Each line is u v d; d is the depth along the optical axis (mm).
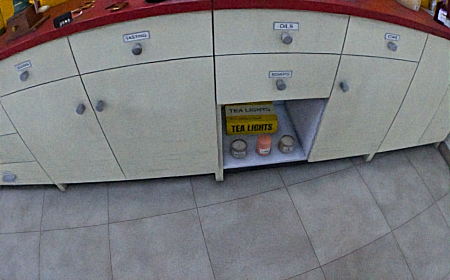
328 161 1371
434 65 838
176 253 1039
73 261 966
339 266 964
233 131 1333
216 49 750
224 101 905
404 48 777
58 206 1167
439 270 830
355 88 917
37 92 741
